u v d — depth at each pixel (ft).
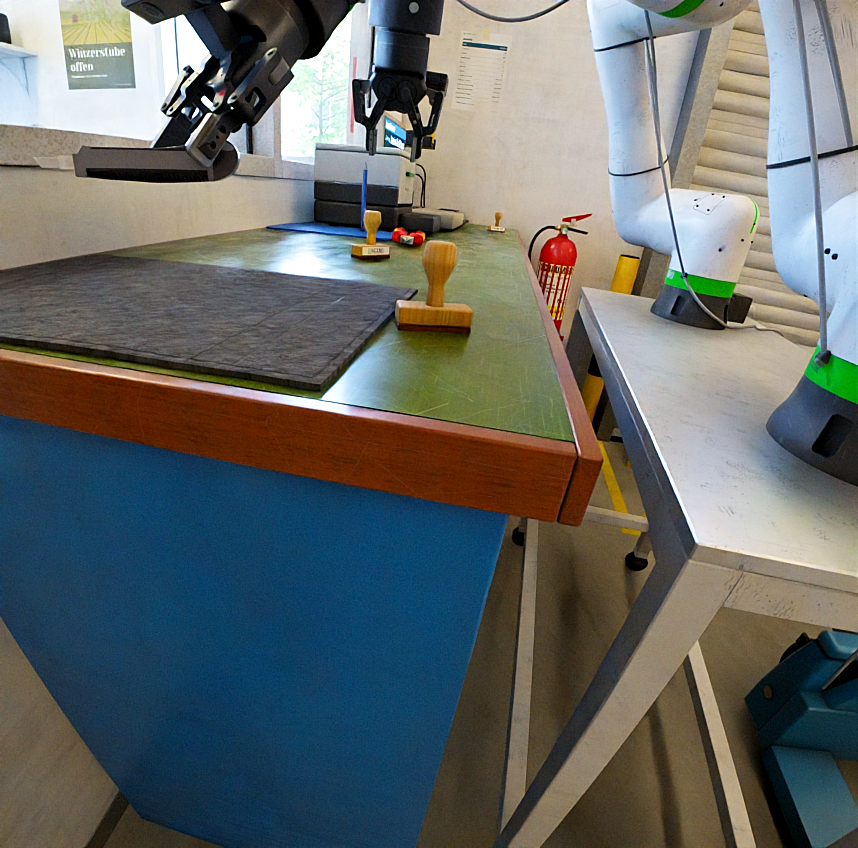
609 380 2.007
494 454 0.648
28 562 1.203
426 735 1.246
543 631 3.948
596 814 2.659
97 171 1.096
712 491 1.046
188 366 0.743
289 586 1.020
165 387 0.693
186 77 1.214
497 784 2.797
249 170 2.701
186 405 0.701
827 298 1.331
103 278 1.253
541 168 6.053
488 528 0.838
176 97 1.207
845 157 1.271
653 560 4.899
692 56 5.095
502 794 2.238
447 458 0.664
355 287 1.399
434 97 1.974
